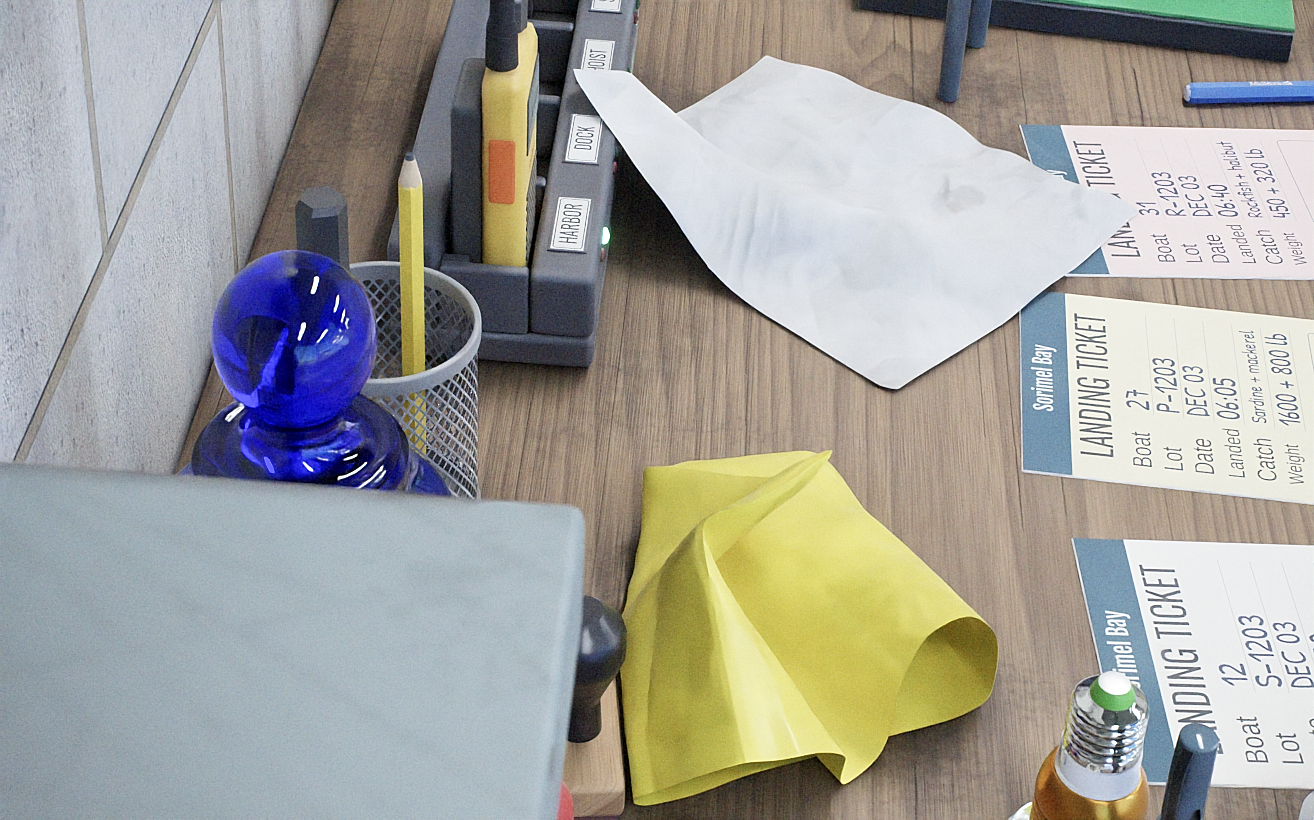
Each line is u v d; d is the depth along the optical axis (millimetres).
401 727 289
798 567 954
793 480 922
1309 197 1251
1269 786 917
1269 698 954
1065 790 796
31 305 816
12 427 804
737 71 1328
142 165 958
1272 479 1064
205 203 1078
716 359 1116
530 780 283
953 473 1058
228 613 303
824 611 934
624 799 879
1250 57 1369
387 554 314
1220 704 950
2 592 304
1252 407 1105
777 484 919
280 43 1229
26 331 813
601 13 1261
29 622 300
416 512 321
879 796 904
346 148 1245
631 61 1280
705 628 882
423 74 1309
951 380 1112
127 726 287
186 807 277
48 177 826
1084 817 793
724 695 870
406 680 296
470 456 979
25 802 277
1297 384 1121
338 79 1300
